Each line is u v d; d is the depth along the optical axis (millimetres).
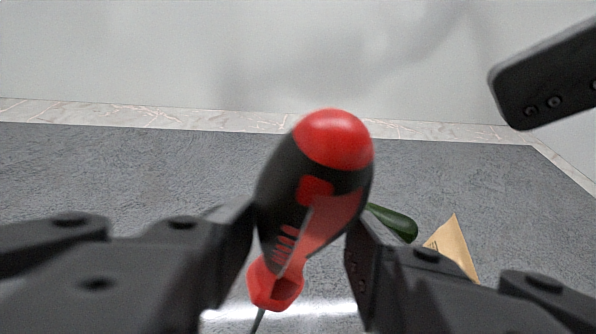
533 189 554
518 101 72
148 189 439
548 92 69
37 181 426
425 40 578
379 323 55
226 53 565
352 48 578
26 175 433
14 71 557
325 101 666
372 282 59
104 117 581
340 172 56
